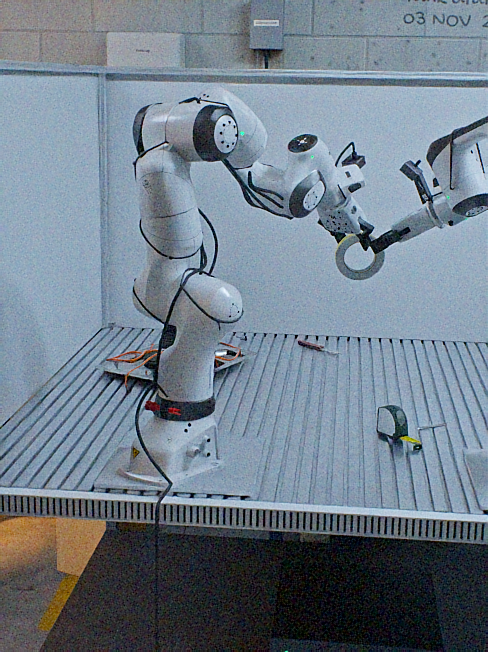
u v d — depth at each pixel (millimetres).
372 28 3739
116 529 3355
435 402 2540
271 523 1910
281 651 2392
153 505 1922
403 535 1886
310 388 2675
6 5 3837
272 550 3231
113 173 3128
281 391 2604
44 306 2600
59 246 2713
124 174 3125
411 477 2083
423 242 3083
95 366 2734
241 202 3110
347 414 2472
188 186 1905
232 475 2020
